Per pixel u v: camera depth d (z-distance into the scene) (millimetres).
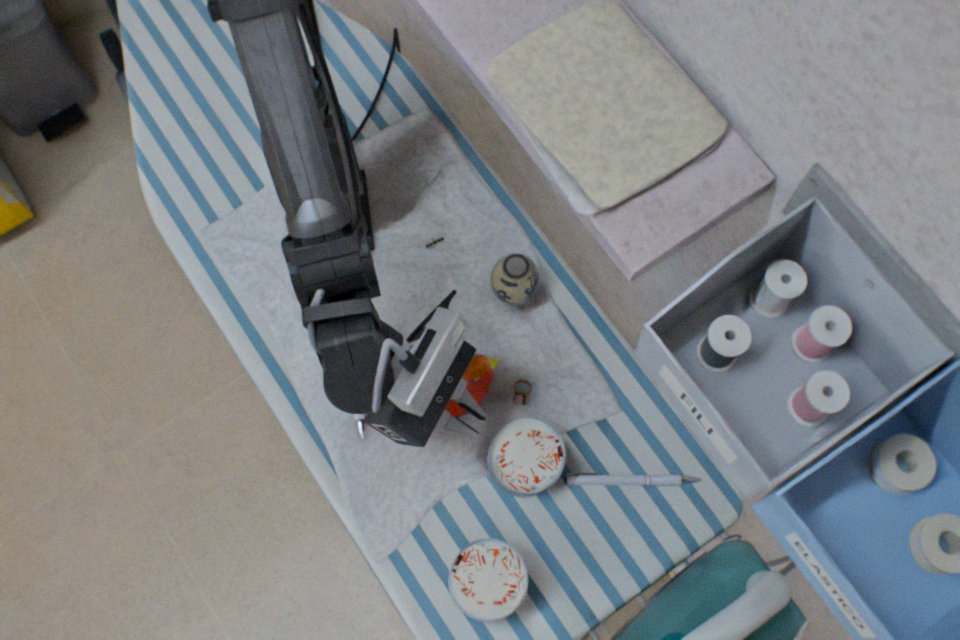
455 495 977
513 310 1038
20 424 1922
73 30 2211
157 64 1137
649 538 962
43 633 1797
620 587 948
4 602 1815
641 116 680
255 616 1804
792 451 683
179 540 1849
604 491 977
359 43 1145
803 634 1263
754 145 681
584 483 972
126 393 1941
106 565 1835
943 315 591
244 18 709
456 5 722
